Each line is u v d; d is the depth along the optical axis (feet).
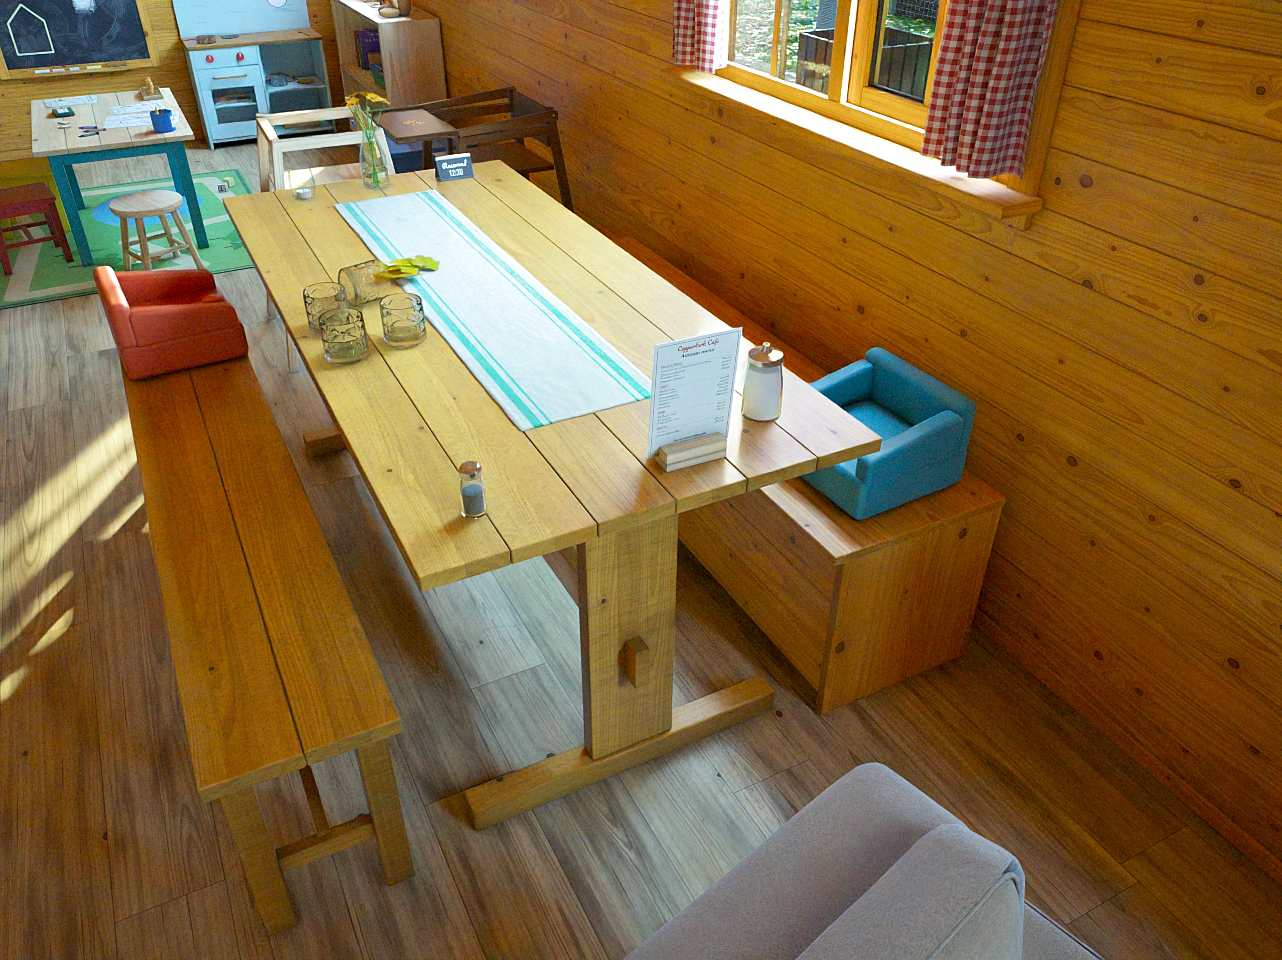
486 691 7.158
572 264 7.478
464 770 6.565
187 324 7.898
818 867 3.010
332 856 6.016
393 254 7.617
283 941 5.560
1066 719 6.966
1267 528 5.405
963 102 6.149
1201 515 5.750
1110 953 5.528
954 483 6.719
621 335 6.460
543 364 6.104
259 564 6.023
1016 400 6.810
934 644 7.219
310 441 9.637
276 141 10.147
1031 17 5.683
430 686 7.196
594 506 4.860
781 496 6.659
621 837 6.141
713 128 9.359
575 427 5.487
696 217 10.072
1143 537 6.156
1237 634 5.738
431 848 6.068
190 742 4.866
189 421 7.435
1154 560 6.126
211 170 17.571
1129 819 6.271
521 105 12.013
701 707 6.780
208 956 5.484
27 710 6.979
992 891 2.826
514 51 13.261
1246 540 5.535
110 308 7.568
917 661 7.227
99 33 17.679
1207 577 5.820
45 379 11.058
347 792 6.411
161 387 7.873
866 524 6.401
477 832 6.165
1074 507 6.592
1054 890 5.853
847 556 6.155
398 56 15.571
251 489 6.691
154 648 7.506
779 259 8.937
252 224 8.169
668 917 5.696
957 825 3.040
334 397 5.753
